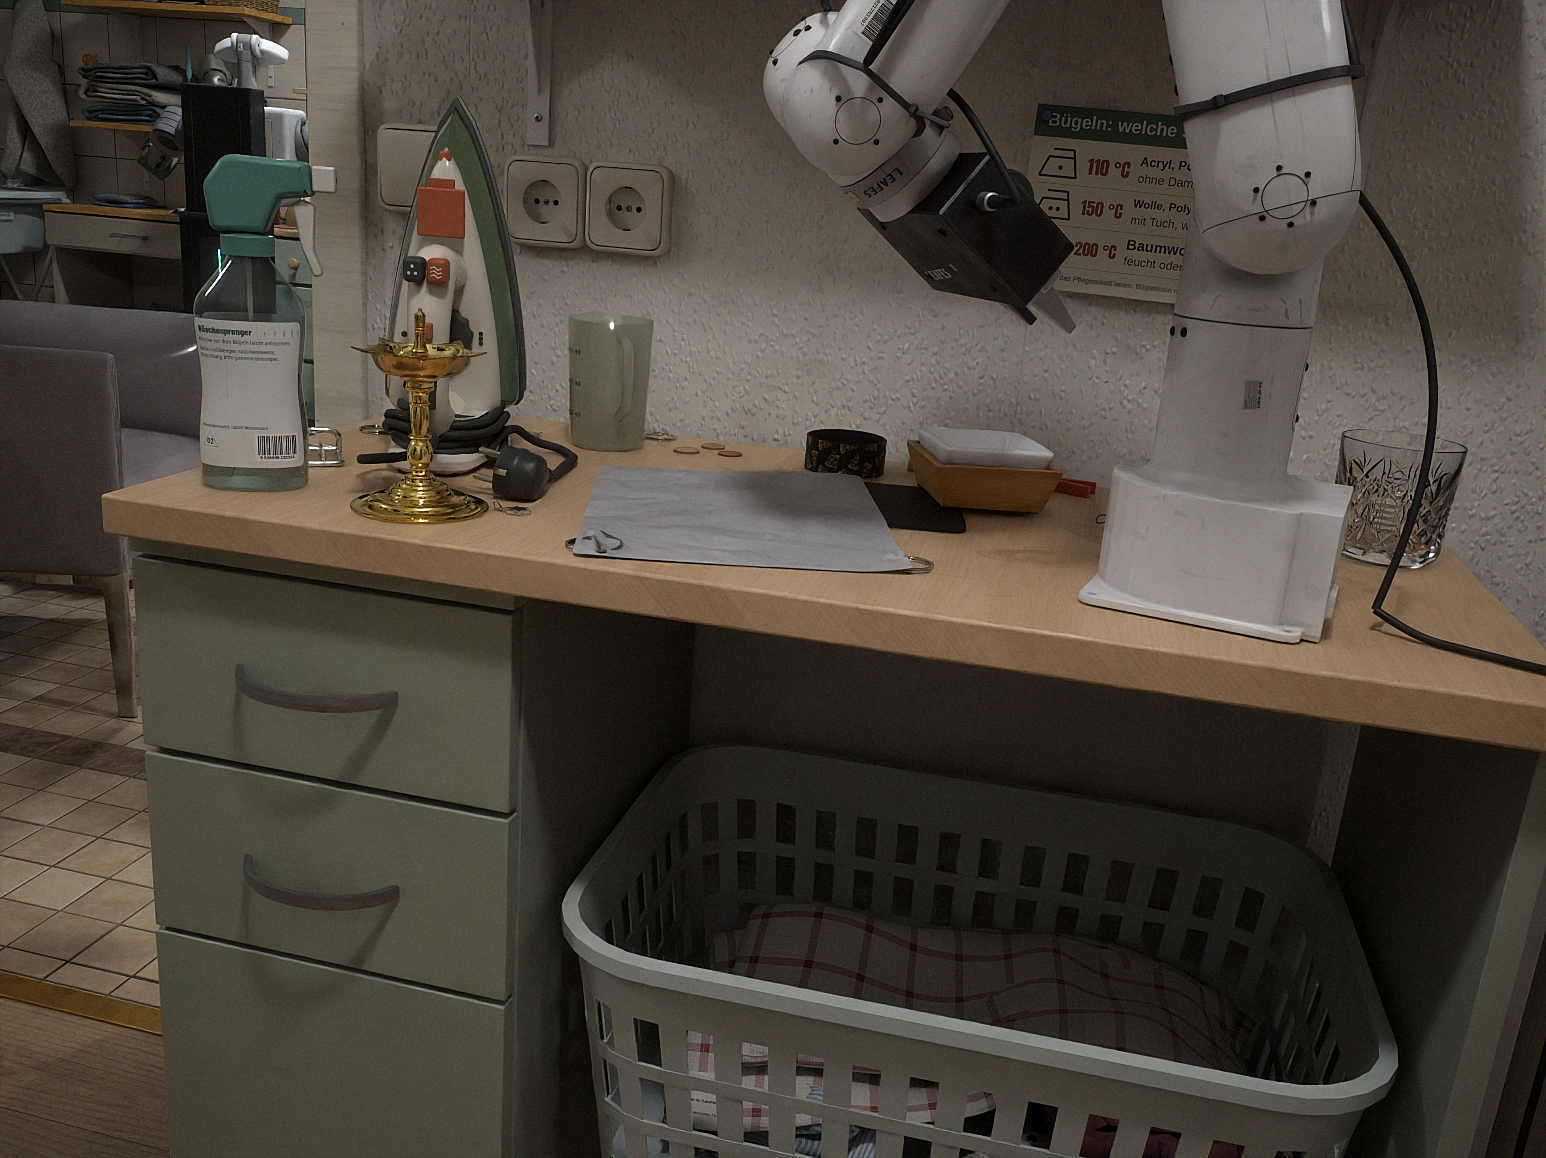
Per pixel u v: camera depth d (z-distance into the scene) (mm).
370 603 896
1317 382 1123
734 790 1276
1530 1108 804
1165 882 1271
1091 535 995
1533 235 1056
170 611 938
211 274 3859
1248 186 664
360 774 934
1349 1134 869
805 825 1275
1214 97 653
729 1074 934
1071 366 1169
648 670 1175
